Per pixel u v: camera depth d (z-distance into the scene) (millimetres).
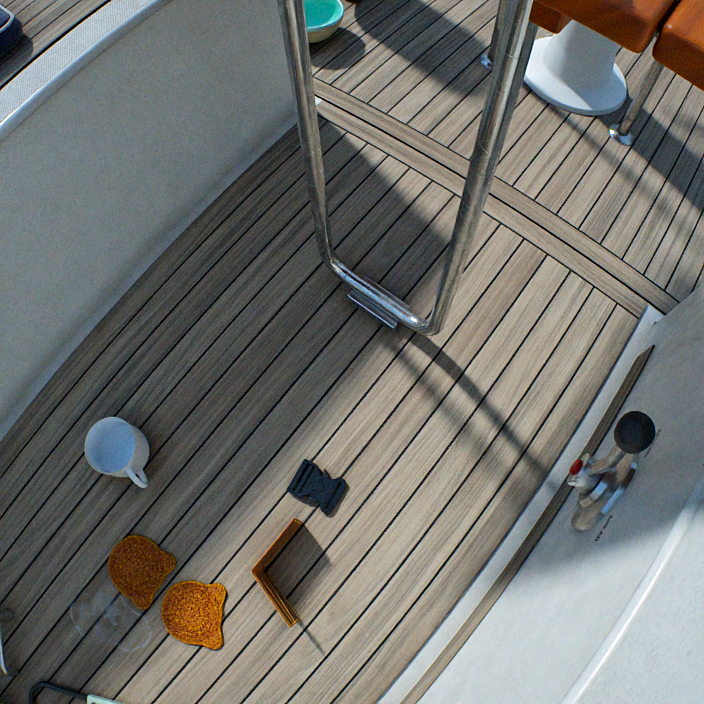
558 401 859
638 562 396
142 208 895
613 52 957
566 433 840
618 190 988
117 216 854
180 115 824
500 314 910
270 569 791
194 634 755
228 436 860
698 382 522
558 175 1002
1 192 624
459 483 823
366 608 769
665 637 285
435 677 660
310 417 866
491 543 791
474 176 465
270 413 870
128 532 815
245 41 825
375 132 1047
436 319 776
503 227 965
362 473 834
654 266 931
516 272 935
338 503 821
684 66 185
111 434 845
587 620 407
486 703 460
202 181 988
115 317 937
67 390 895
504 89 358
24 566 797
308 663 743
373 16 1176
